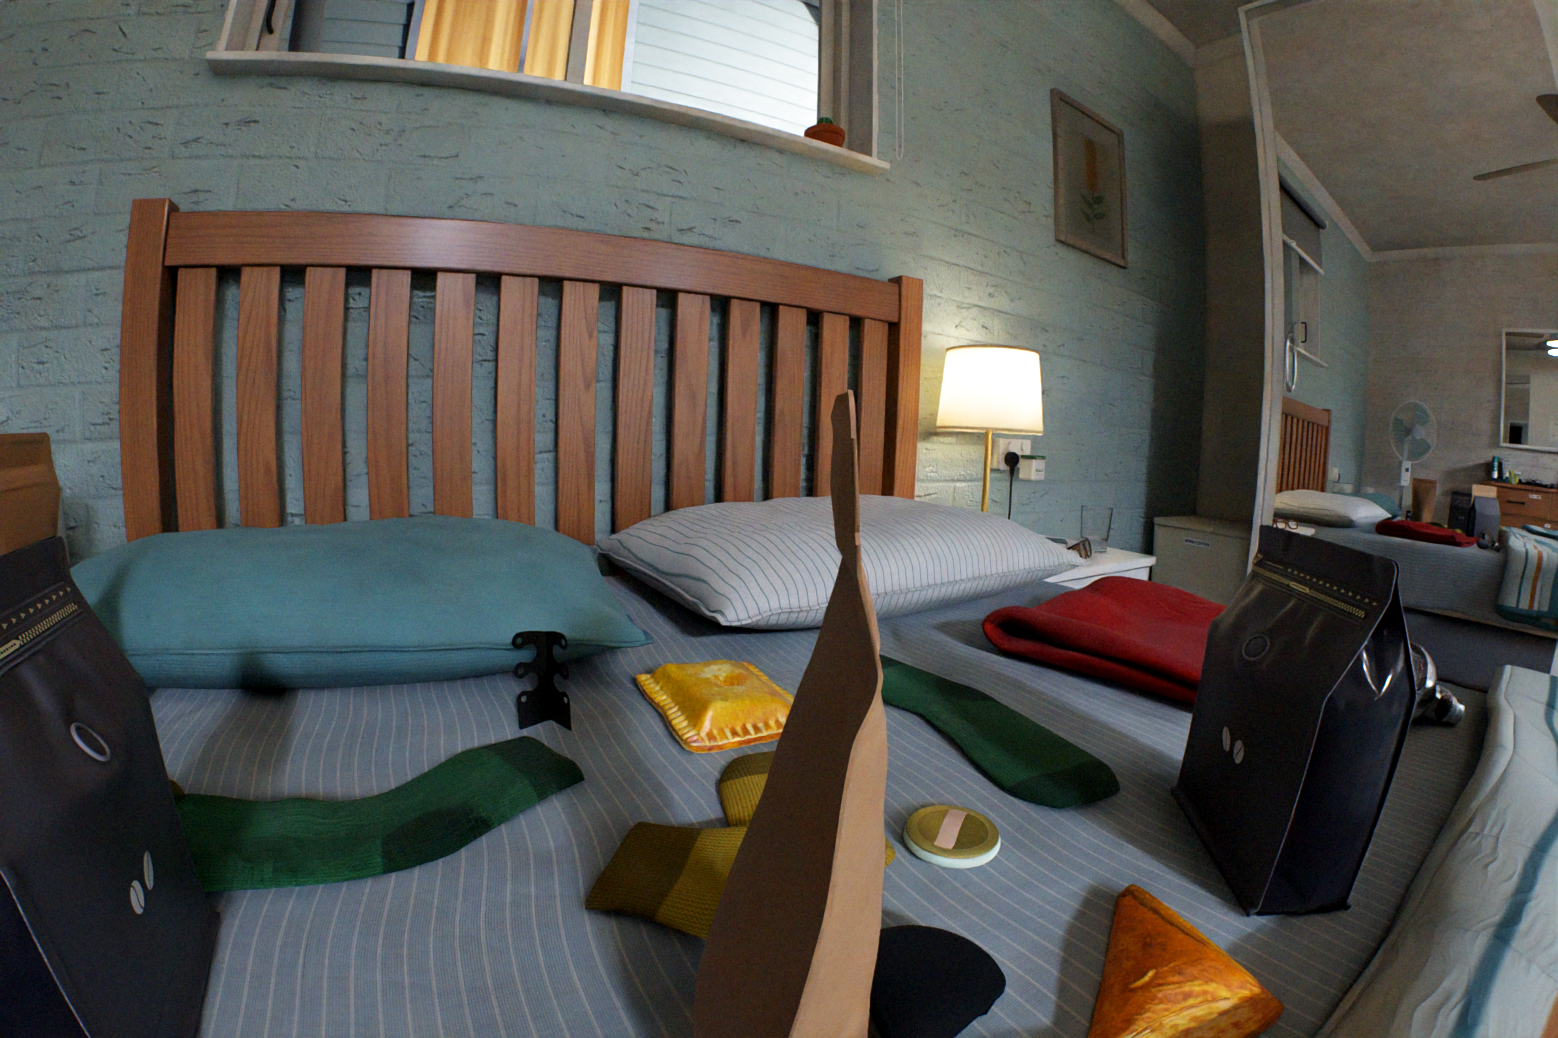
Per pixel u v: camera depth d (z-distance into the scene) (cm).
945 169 134.8
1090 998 20.9
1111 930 24.5
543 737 43.5
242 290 70.5
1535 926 13.5
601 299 102.6
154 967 13.6
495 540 60.0
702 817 35.1
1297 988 18.9
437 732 42.4
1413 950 15.6
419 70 77.9
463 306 86.8
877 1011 19.8
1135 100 171.4
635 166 101.5
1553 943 12.4
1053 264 156.8
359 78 76.8
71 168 56.5
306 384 77.2
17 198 52.3
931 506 91.0
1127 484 186.3
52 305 59.0
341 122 77.2
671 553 74.0
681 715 45.5
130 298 61.2
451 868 28.1
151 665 37.4
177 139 64.7
